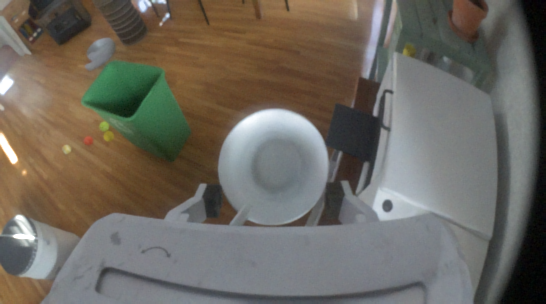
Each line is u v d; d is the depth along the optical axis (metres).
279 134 0.177
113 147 1.651
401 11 0.338
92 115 1.932
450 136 0.193
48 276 1.087
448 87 0.219
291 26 1.478
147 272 0.096
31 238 1.039
